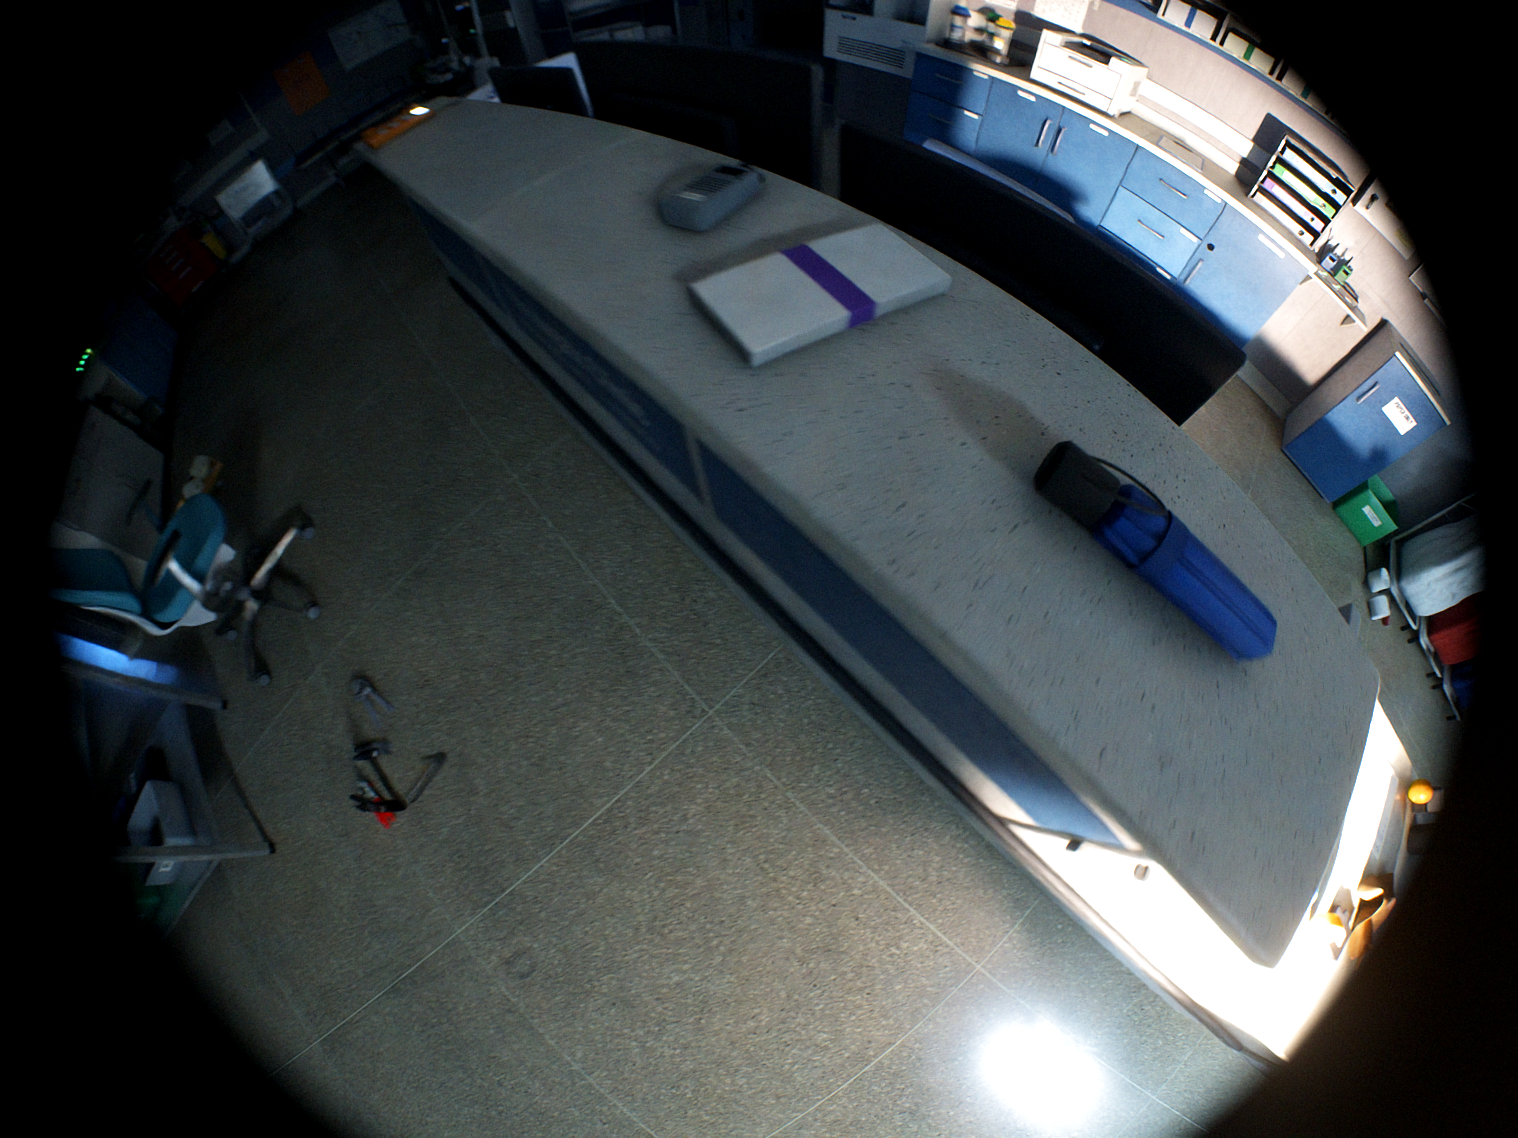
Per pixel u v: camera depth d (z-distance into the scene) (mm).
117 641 1257
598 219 475
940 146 786
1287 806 224
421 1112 763
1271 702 257
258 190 2525
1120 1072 798
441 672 1374
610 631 1420
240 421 1917
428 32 2740
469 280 1199
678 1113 861
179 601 905
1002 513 321
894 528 318
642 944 1084
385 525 1583
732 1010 1008
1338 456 1333
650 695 1349
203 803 910
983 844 1163
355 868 1115
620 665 1382
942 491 328
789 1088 900
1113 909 619
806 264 396
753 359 361
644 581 1476
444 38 2305
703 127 556
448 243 1061
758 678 1362
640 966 1058
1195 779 244
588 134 600
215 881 1003
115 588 729
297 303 2338
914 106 1822
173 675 1335
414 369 1895
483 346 1911
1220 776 242
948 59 1467
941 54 1465
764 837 1200
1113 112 1213
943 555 311
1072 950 1011
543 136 619
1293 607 284
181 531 1019
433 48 2972
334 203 3092
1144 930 558
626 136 582
